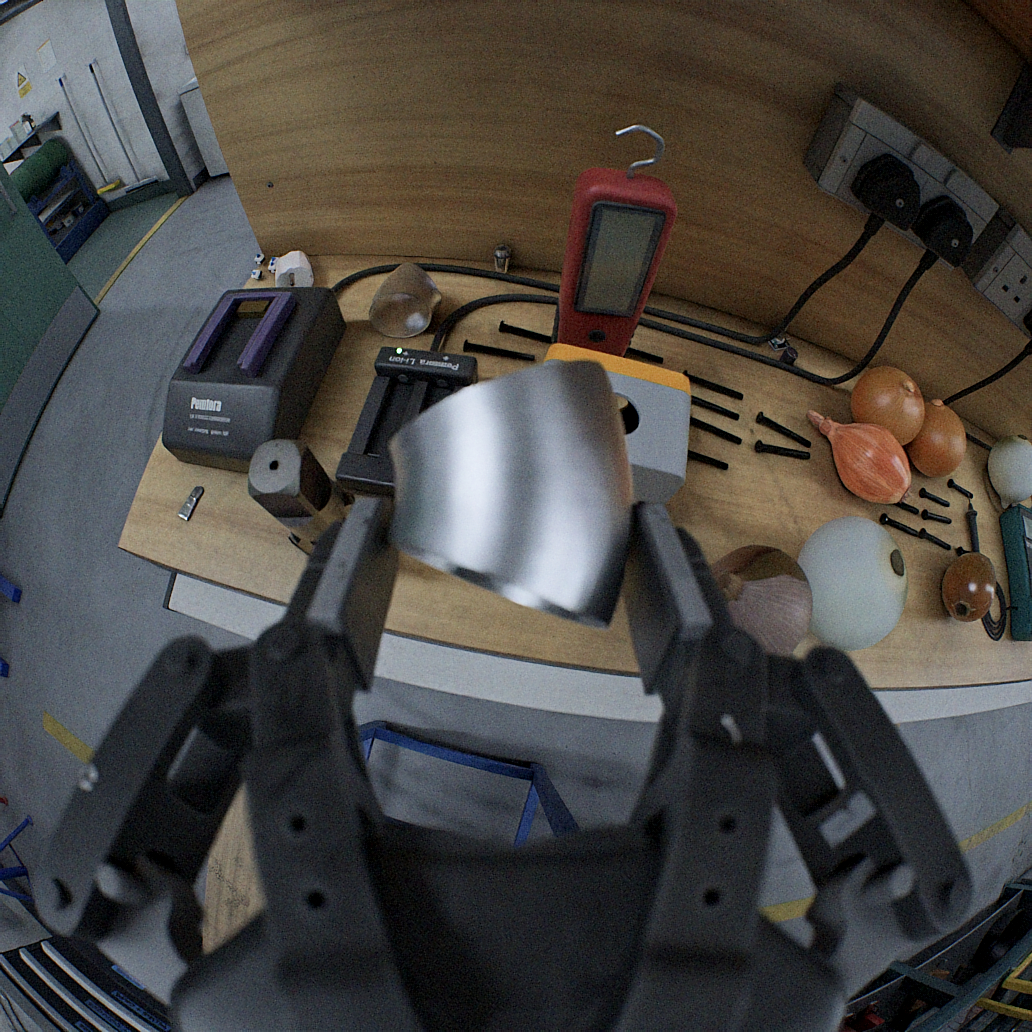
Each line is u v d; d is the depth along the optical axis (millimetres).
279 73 200
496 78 218
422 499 82
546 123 252
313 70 203
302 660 61
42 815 783
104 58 739
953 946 490
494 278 391
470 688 327
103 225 2001
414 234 376
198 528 303
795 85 159
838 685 57
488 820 996
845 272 295
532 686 329
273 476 200
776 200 260
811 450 344
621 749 1068
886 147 144
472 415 78
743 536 315
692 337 372
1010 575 303
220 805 57
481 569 74
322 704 56
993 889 653
